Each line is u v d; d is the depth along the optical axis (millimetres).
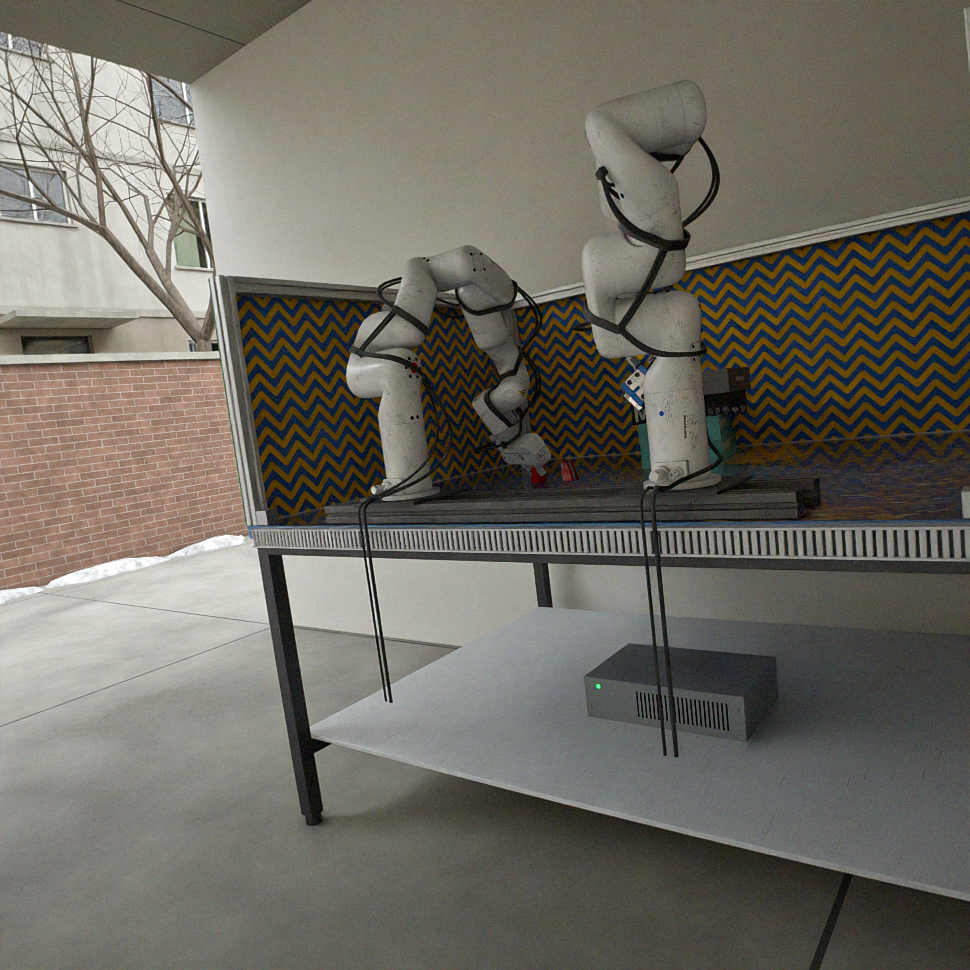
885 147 1956
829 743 1482
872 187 1991
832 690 1729
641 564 1185
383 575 3414
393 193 3018
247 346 1813
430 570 3229
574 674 2052
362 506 1556
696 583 2493
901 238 1943
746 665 1690
